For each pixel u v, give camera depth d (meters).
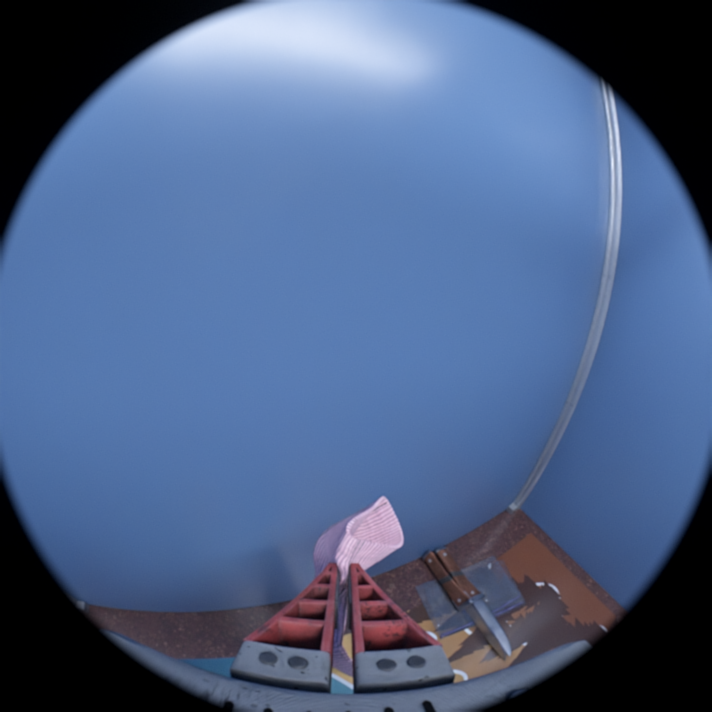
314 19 0.085
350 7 0.084
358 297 0.187
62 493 0.134
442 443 0.294
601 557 0.312
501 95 0.155
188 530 0.206
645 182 0.215
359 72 0.118
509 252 0.228
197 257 0.136
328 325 0.187
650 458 0.267
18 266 0.075
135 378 0.144
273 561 0.273
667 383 0.248
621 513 0.300
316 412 0.210
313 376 0.197
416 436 0.269
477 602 0.327
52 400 0.116
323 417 0.215
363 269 0.181
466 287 0.222
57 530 0.137
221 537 0.225
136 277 0.124
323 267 0.170
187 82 0.084
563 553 0.398
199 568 0.233
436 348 0.234
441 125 0.154
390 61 0.118
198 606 0.270
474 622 0.288
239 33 0.076
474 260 0.214
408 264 0.192
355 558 0.109
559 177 0.220
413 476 0.298
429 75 0.131
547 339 0.314
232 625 0.273
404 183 0.166
